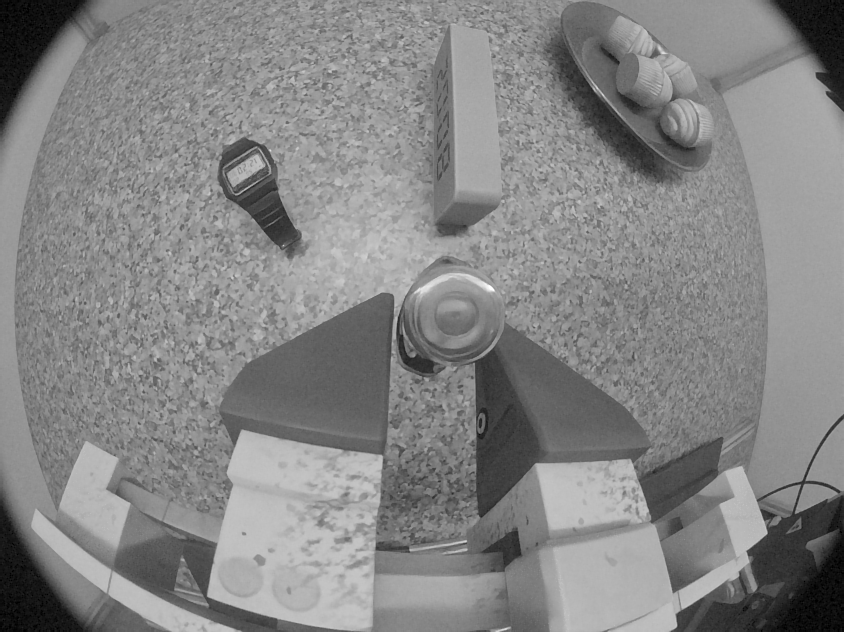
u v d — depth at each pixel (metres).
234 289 0.219
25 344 0.157
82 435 0.180
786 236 0.315
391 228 0.243
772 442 0.335
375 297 0.096
